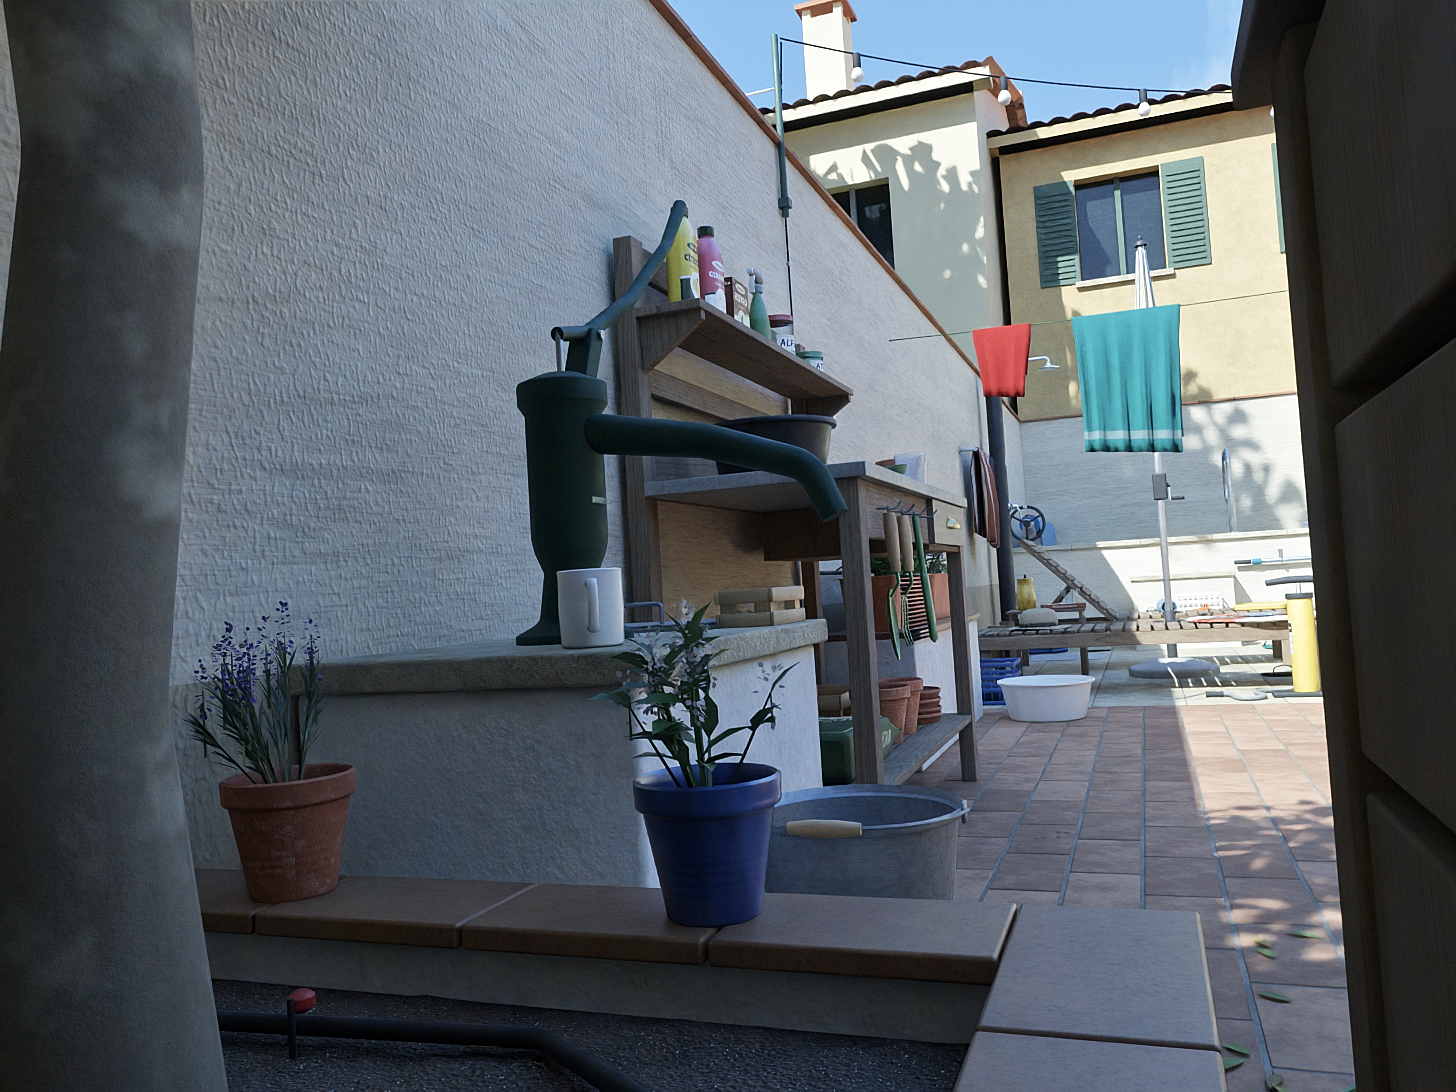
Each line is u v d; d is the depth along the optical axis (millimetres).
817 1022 860
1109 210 12628
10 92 1118
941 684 3908
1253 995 1557
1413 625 244
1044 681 4818
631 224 2522
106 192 567
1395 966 293
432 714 1337
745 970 882
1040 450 10722
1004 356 4950
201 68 1356
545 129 2171
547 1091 769
